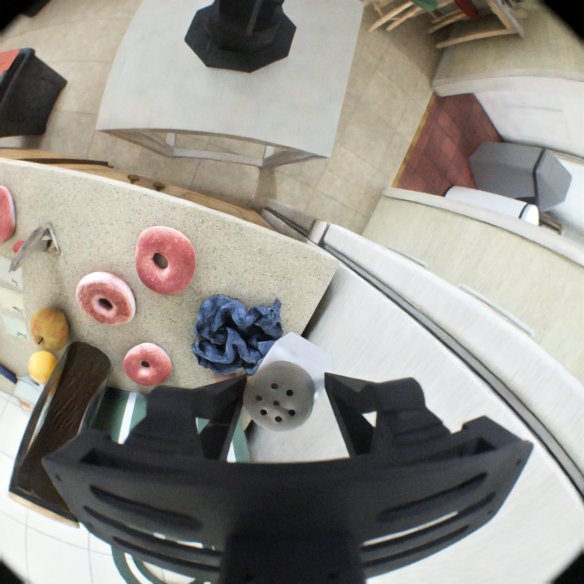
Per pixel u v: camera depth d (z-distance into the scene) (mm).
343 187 1207
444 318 218
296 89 334
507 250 586
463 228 772
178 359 372
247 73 296
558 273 398
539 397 104
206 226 284
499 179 1138
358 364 316
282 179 1103
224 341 342
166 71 251
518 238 546
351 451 93
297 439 385
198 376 403
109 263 263
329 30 265
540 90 334
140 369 341
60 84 416
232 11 165
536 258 478
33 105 348
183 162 926
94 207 222
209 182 1012
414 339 246
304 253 343
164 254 265
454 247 803
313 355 166
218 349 361
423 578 87
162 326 334
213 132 343
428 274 253
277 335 358
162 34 198
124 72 220
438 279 240
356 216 1316
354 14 240
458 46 665
